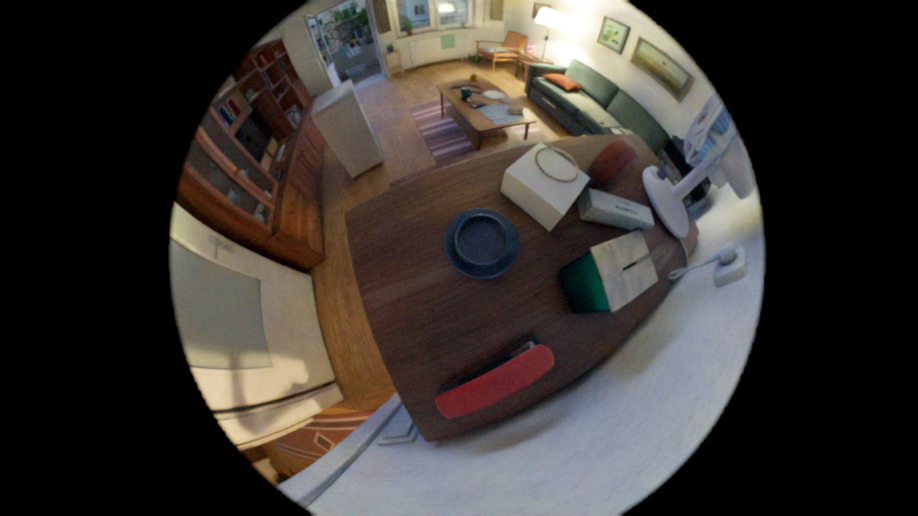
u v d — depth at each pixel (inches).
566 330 9.36
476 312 9.76
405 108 81.52
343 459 5.37
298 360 33.63
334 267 56.37
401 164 68.24
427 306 9.86
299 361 33.82
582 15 27.61
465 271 9.94
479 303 9.90
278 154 43.14
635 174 12.95
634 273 6.64
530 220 11.26
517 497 2.60
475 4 53.67
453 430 7.77
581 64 54.06
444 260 10.57
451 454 6.59
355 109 41.66
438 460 6.19
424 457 6.63
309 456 30.12
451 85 59.01
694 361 2.98
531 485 3.02
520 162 10.11
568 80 60.37
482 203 11.59
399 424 10.70
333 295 53.60
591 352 8.89
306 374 33.85
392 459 6.53
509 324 9.56
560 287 10.07
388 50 71.84
